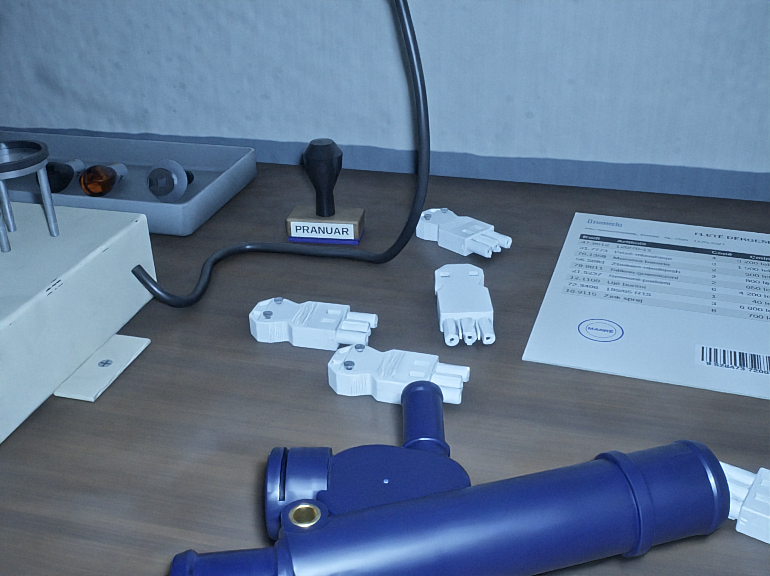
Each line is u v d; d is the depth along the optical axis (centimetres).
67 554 33.6
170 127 76.2
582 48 63.9
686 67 62.6
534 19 63.9
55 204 62.2
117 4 72.0
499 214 63.4
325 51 69.2
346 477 28.9
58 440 40.2
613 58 63.7
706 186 66.3
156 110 75.7
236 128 74.5
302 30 68.9
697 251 57.0
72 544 34.1
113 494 36.7
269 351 46.9
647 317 49.3
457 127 69.3
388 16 66.6
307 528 26.3
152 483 37.4
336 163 56.9
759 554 33.0
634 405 41.9
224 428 40.8
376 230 61.2
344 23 67.8
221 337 48.3
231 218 63.6
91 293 45.8
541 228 61.0
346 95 70.5
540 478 28.0
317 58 69.7
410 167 72.0
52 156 75.7
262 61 71.0
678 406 41.7
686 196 66.0
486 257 57.0
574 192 67.1
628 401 42.2
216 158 71.6
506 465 38.1
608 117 65.8
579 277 53.9
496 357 46.0
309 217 58.9
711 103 63.3
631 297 51.5
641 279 53.5
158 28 72.1
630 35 62.6
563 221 62.1
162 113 75.7
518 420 41.0
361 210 59.9
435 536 26.0
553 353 46.0
